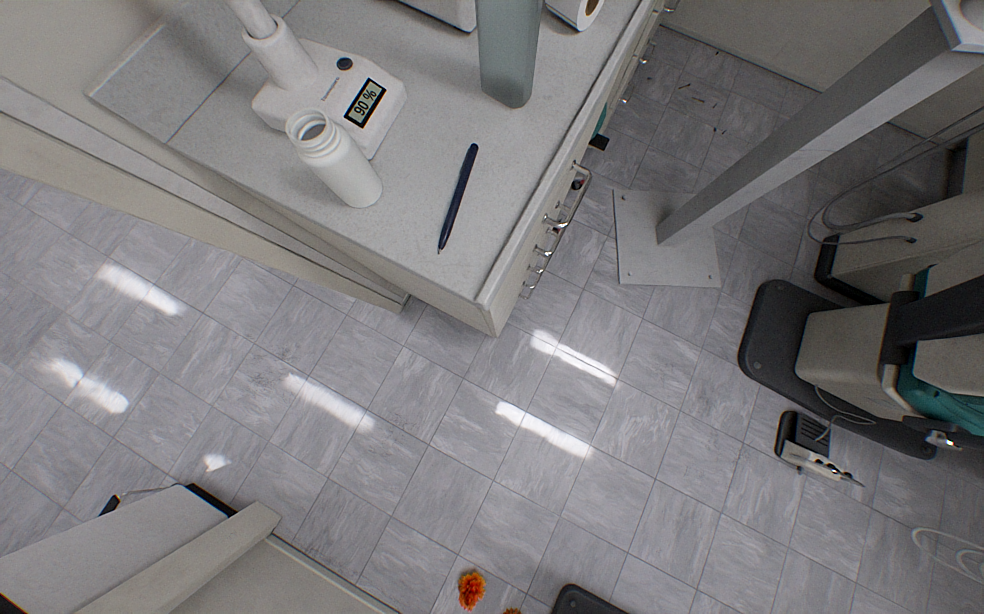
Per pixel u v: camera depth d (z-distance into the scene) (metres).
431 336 1.121
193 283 1.142
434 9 0.309
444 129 0.299
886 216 0.991
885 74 0.469
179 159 0.317
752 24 1.340
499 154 0.293
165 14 0.250
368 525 0.975
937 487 1.043
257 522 0.905
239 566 0.823
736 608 0.946
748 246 1.238
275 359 1.087
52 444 1.000
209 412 1.039
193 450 1.010
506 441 1.046
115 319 1.103
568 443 1.050
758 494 1.025
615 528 0.992
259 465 1.006
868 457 1.061
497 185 0.286
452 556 0.962
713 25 1.411
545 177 0.275
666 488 1.024
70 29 0.216
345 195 0.251
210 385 1.060
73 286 1.127
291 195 0.278
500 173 0.289
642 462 1.041
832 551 0.989
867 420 1.047
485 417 1.062
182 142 0.289
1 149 0.208
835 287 1.181
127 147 0.273
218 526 0.831
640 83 1.416
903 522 1.014
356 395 1.067
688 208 1.007
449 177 0.286
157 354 1.079
